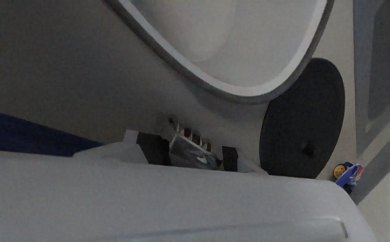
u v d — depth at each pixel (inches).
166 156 3.42
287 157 7.08
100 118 3.17
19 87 2.47
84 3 2.33
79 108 2.94
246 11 2.97
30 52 2.34
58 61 2.51
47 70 2.51
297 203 2.84
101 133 3.32
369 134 10.58
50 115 2.80
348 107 7.49
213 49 3.39
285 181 3.14
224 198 2.25
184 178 2.20
